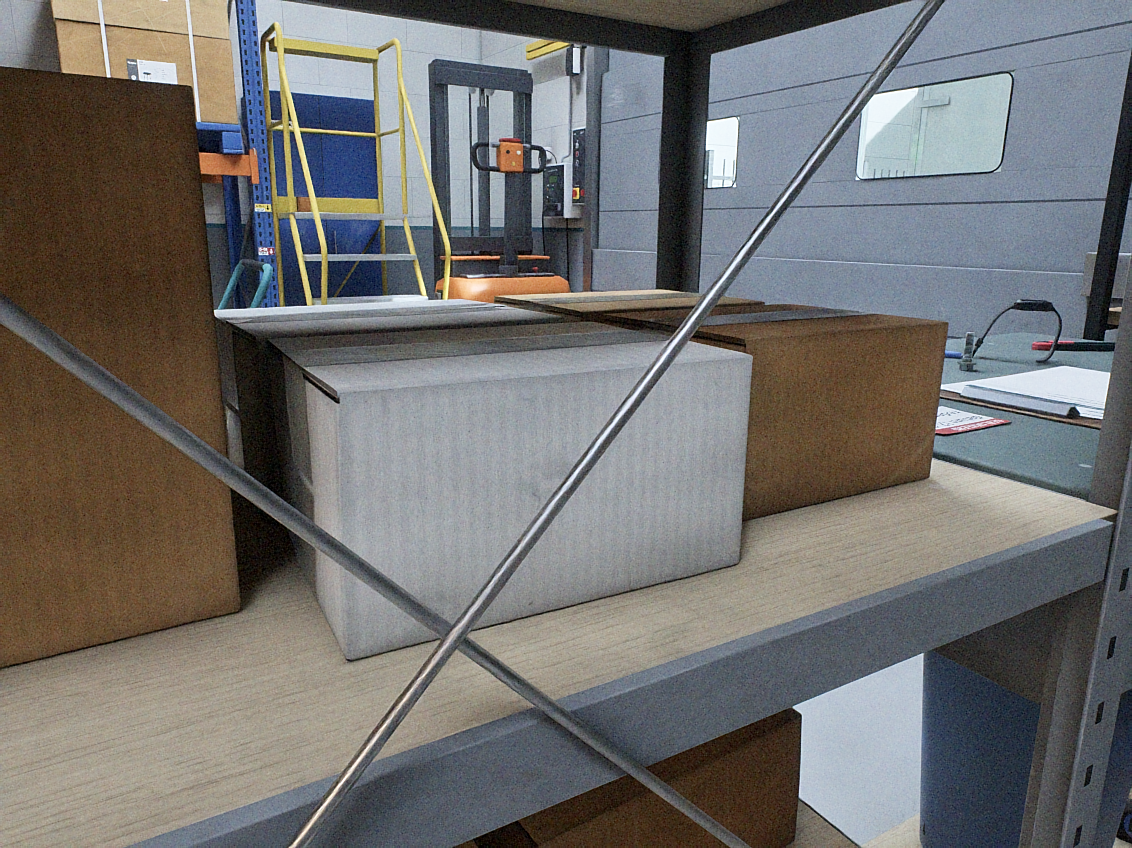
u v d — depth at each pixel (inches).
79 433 13.05
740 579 16.74
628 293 31.14
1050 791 23.81
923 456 23.26
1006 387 36.83
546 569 14.91
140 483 13.69
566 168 197.18
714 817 27.41
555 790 12.30
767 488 20.15
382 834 10.84
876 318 23.18
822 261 130.84
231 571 14.84
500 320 21.92
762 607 15.51
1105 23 94.00
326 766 10.86
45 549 13.12
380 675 13.04
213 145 184.93
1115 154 52.25
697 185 34.22
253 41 168.14
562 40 30.31
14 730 11.60
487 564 14.26
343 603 13.16
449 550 13.83
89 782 10.53
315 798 10.23
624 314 23.59
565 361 15.24
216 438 14.22
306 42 184.25
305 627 14.57
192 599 14.55
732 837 14.44
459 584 14.07
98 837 9.60
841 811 62.44
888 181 120.87
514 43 222.39
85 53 153.20
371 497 12.96
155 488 13.84
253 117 171.03
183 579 14.39
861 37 122.25
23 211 12.06
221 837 9.66
